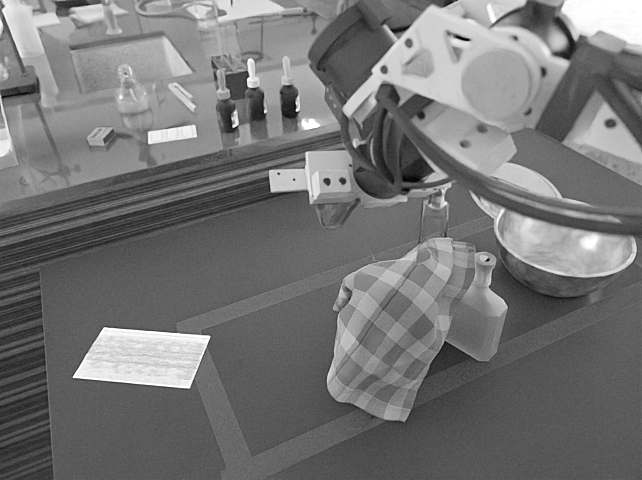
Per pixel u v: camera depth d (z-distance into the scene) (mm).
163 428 677
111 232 1060
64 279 920
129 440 665
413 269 635
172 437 666
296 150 1140
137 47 1743
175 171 1045
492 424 664
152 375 744
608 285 855
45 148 1084
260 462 635
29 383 1180
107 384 736
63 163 1029
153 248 981
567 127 298
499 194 273
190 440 662
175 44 1615
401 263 648
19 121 1198
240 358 764
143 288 893
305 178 488
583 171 1140
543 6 308
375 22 363
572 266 886
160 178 1040
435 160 302
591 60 269
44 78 1418
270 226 1022
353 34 366
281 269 919
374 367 627
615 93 263
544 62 290
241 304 853
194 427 677
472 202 1061
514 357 746
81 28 1800
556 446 637
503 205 271
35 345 1131
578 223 250
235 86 1227
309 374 736
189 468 632
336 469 624
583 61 270
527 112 311
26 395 1195
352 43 367
